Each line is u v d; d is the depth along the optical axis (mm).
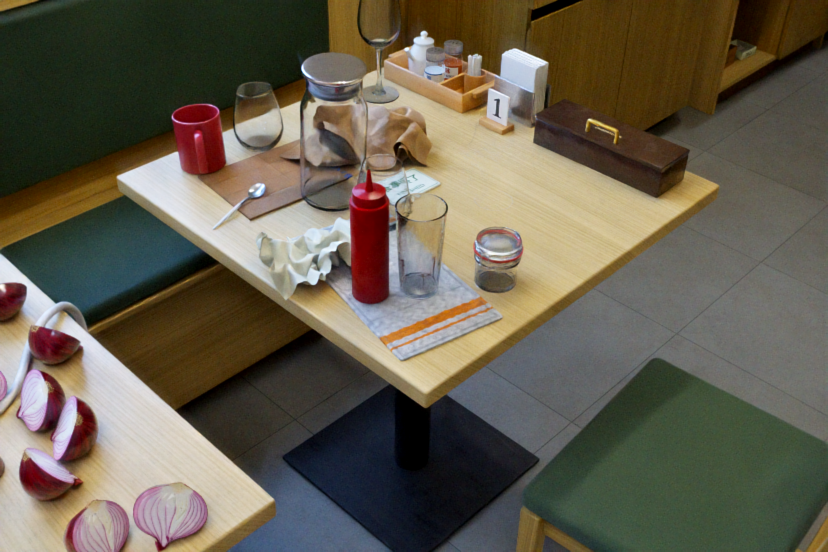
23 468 1071
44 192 2131
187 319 2035
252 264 1468
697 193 1663
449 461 2093
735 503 1473
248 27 2262
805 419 2238
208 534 1065
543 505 1473
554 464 1531
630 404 1642
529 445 2155
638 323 2507
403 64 2014
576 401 2270
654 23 2911
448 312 1381
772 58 3647
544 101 1845
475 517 1990
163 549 1044
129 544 1051
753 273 2694
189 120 1685
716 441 1577
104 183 2239
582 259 1499
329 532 1950
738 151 3251
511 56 1809
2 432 1178
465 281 1447
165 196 1615
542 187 1666
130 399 1230
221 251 1497
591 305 2562
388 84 1973
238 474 1135
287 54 2388
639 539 1415
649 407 1637
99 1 1951
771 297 2608
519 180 1683
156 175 1668
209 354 2134
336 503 1999
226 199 1604
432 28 2711
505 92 1845
